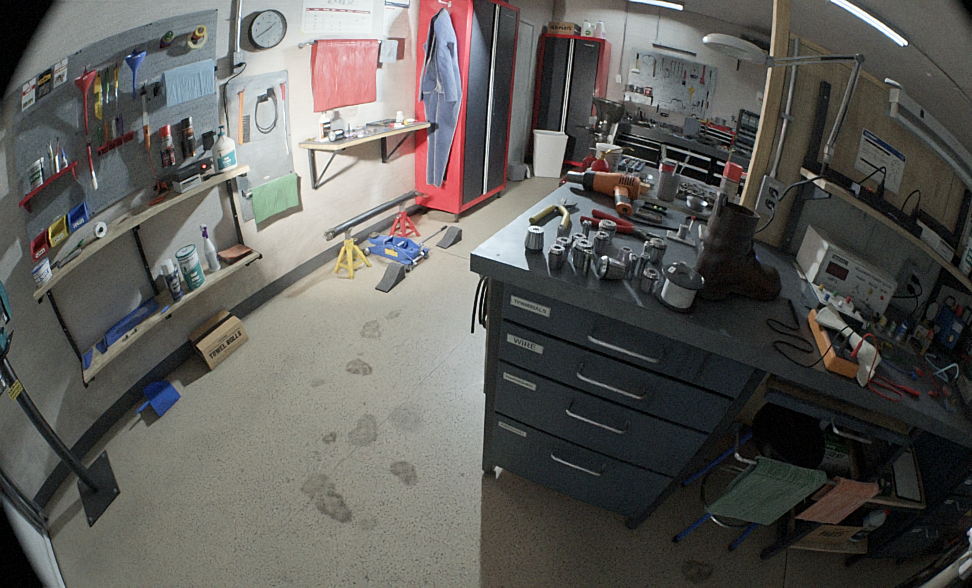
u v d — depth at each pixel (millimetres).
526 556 975
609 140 3522
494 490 1181
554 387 809
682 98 3973
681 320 575
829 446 898
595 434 831
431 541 992
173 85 805
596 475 851
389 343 1769
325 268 2309
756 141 851
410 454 1271
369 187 2513
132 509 665
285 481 1067
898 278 697
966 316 484
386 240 2411
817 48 557
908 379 437
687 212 1110
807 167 745
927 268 594
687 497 1148
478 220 3109
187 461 983
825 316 549
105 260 843
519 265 680
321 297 2034
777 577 773
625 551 983
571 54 3947
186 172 1004
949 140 296
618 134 3978
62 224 532
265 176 1644
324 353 1657
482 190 3231
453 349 1777
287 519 943
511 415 934
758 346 527
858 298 664
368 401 1456
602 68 3913
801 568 767
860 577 588
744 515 650
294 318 1848
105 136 623
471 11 2013
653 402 704
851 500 469
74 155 497
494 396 965
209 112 1144
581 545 1010
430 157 2651
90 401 784
